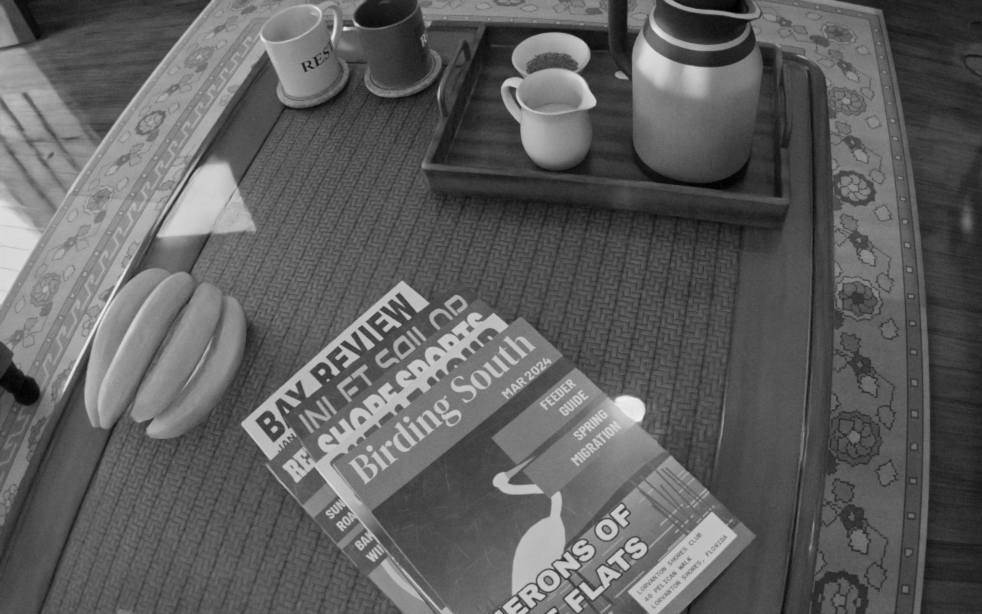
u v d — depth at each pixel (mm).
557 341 671
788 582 518
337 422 624
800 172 737
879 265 1248
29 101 2006
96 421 643
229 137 891
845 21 1641
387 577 554
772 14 1677
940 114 1443
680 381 633
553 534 541
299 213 801
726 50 589
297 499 598
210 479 640
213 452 655
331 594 571
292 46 817
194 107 1774
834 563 985
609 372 647
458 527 553
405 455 592
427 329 666
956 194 1317
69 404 702
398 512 566
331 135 864
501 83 850
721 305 668
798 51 1589
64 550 615
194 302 658
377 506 571
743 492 568
